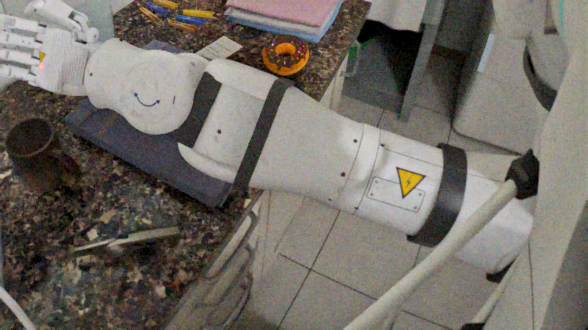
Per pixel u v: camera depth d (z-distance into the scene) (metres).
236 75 0.337
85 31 0.433
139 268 0.480
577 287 0.062
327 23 0.913
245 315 1.108
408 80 1.799
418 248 1.222
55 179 0.584
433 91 1.884
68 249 0.505
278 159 0.317
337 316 1.068
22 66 0.840
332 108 1.139
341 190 0.301
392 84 1.789
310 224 1.374
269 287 1.184
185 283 0.459
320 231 1.344
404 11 1.445
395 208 0.281
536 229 0.085
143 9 1.034
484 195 0.258
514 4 0.166
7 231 0.526
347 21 0.934
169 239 0.505
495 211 0.103
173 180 0.567
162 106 0.347
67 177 0.594
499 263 0.248
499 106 1.430
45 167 0.562
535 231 0.086
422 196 0.275
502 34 1.300
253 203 0.574
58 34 0.443
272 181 0.318
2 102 0.772
